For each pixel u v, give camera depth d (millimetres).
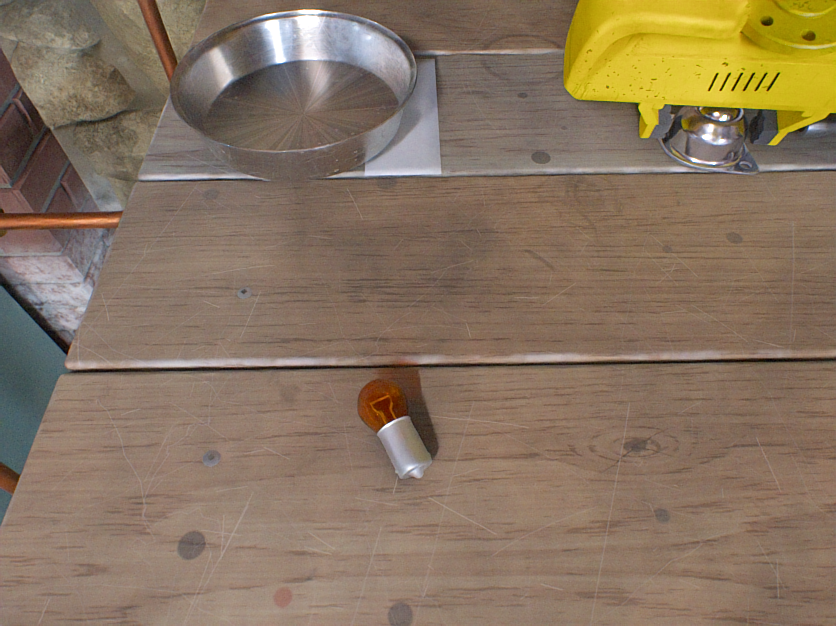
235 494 248
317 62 416
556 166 369
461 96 413
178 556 234
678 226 338
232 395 276
